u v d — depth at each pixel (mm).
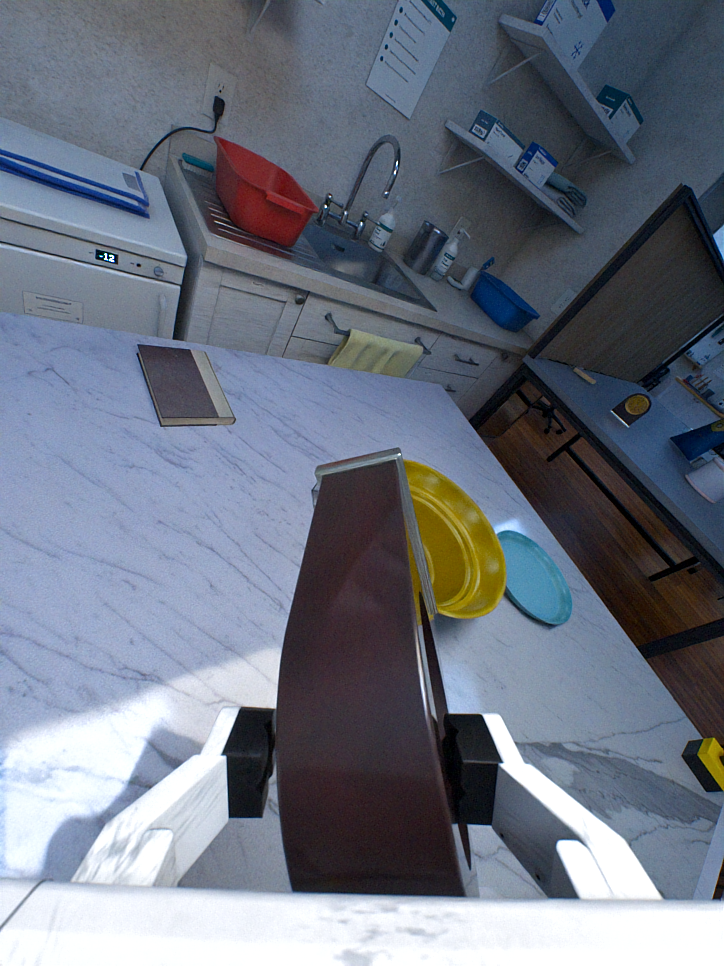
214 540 585
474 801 86
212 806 82
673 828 647
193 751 414
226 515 623
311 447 833
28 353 638
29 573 445
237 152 1124
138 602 481
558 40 1220
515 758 85
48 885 53
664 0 1373
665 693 877
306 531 680
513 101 1458
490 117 1318
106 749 382
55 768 357
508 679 685
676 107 1524
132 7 925
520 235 2013
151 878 60
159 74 1036
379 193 1543
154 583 504
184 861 76
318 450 837
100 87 1012
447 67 1286
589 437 1542
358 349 1251
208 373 788
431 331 1484
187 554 551
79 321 954
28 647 403
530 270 2053
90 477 554
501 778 83
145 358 728
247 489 677
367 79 1228
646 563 3058
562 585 920
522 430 3613
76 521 506
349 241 1523
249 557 595
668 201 1282
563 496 3107
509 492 1133
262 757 86
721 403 5096
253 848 387
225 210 1084
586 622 906
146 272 927
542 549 964
